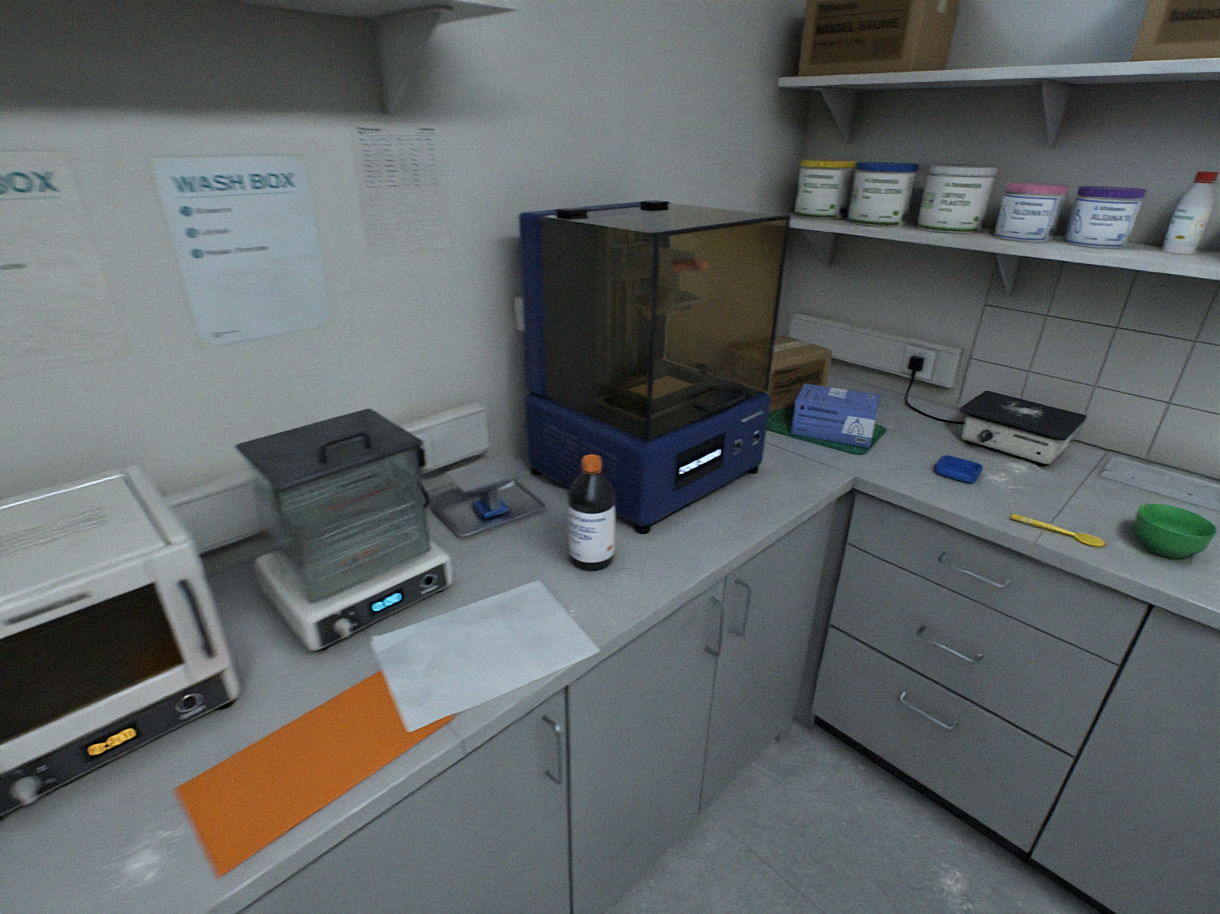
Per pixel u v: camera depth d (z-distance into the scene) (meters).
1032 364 1.742
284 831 0.745
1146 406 1.592
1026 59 1.564
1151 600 1.182
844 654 1.749
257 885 0.708
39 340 0.907
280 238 1.077
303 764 0.823
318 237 1.119
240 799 0.779
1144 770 1.297
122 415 1.006
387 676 0.955
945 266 1.831
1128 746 1.304
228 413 1.112
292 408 1.185
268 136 1.018
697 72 1.603
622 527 1.326
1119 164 1.500
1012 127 1.624
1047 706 1.397
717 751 1.564
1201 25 1.186
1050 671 1.370
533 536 1.293
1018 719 1.453
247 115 0.990
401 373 1.314
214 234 1.010
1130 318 1.563
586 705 1.089
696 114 1.648
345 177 1.117
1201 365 1.496
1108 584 1.224
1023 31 1.552
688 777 1.493
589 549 1.168
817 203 1.835
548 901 1.224
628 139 1.522
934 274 1.859
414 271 1.261
